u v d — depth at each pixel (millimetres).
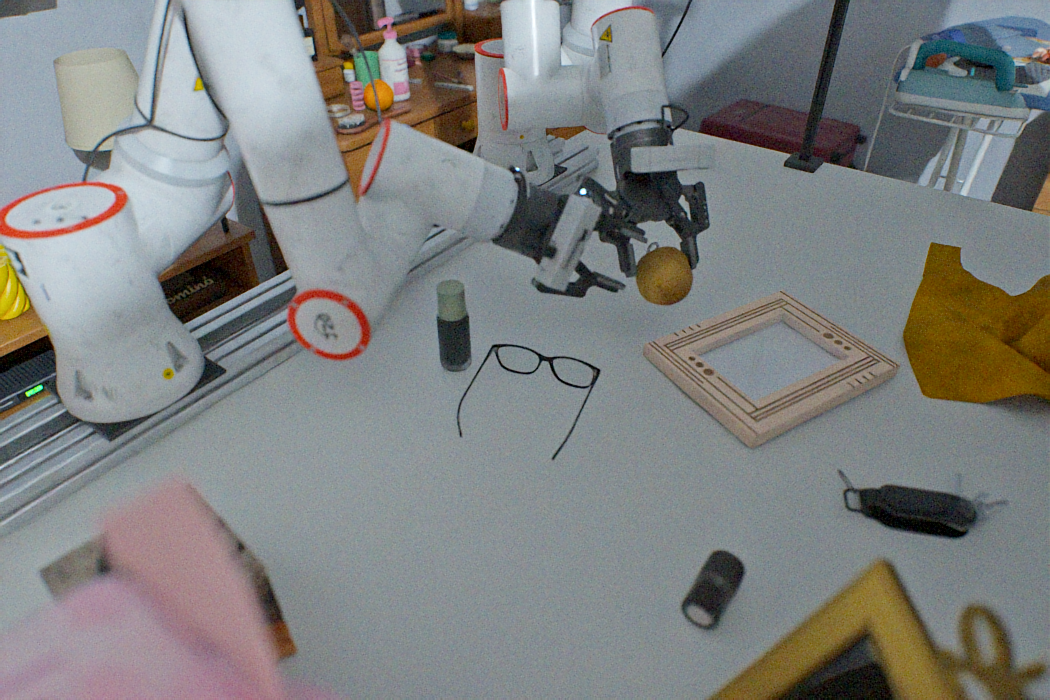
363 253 634
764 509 694
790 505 698
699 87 3063
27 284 654
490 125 1145
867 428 785
